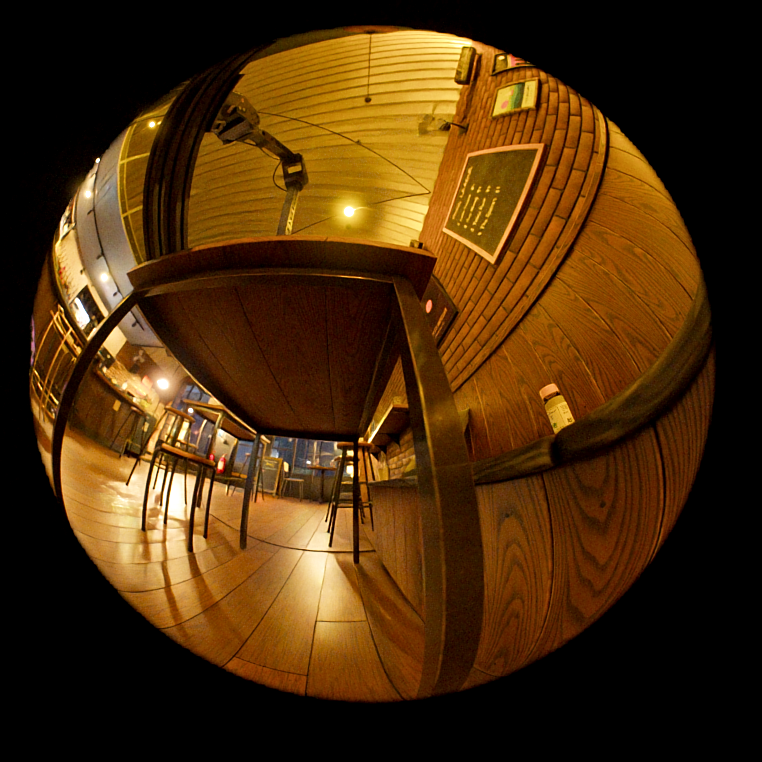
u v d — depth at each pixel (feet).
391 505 1.693
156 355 10.363
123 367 6.571
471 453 2.183
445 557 0.197
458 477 0.299
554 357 1.210
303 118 3.167
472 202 2.437
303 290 0.922
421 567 0.795
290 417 2.508
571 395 0.978
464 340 3.091
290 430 3.090
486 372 2.255
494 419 1.917
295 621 0.436
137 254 2.970
